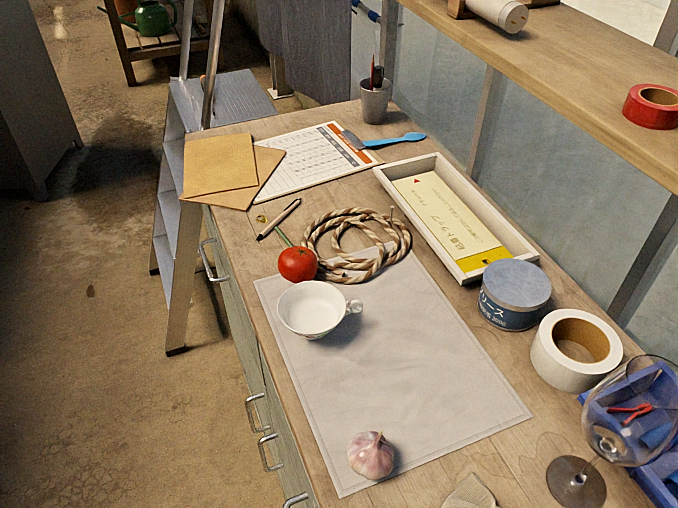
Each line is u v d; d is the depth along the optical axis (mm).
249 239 923
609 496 598
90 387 1675
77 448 1525
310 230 926
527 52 560
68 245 2165
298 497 708
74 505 1406
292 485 943
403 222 955
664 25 864
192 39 3217
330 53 1750
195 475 1468
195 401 1638
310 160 1094
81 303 1934
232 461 1497
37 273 2048
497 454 637
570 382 682
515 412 676
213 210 983
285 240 913
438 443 646
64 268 2067
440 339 762
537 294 742
